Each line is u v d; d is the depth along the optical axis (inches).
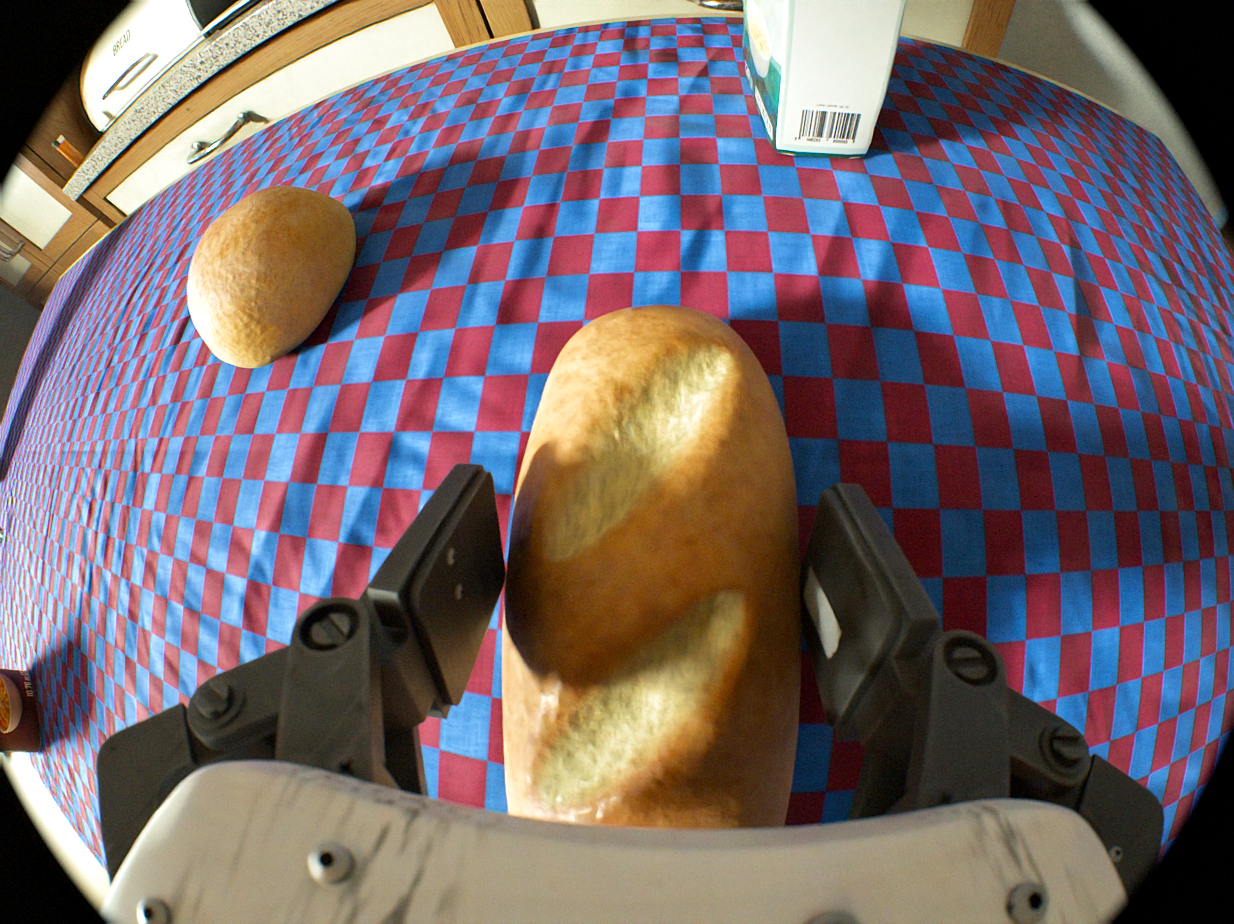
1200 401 4.11
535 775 3.21
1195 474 3.90
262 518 6.34
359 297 7.20
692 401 3.84
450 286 6.85
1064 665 3.93
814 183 6.36
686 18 8.61
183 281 9.14
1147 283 4.85
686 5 11.58
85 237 18.68
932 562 4.67
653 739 3.01
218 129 15.03
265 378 7.15
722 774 2.88
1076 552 4.26
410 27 12.31
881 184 6.19
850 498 3.25
